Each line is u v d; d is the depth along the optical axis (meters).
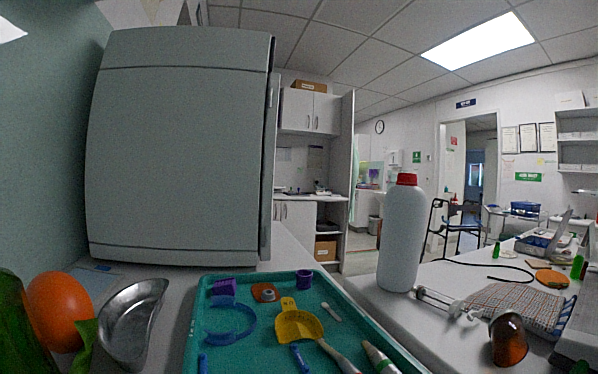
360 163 5.341
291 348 0.234
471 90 2.403
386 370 0.180
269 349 0.234
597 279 0.163
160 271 0.408
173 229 0.418
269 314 0.313
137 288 0.281
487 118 3.525
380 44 1.953
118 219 0.380
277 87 0.467
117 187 0.376
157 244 0.408
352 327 0.286
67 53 0.244
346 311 0.322
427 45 1.797
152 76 0.382
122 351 0.170
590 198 0.951
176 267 0.442
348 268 2.617
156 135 0.396
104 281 0.300
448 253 3.068
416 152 3.550
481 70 1.956
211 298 0.338
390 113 4.231
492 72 1.910
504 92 1.934
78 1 0.204
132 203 0.389
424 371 0.168
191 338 0.211
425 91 2.952
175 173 0.414
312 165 2.890
